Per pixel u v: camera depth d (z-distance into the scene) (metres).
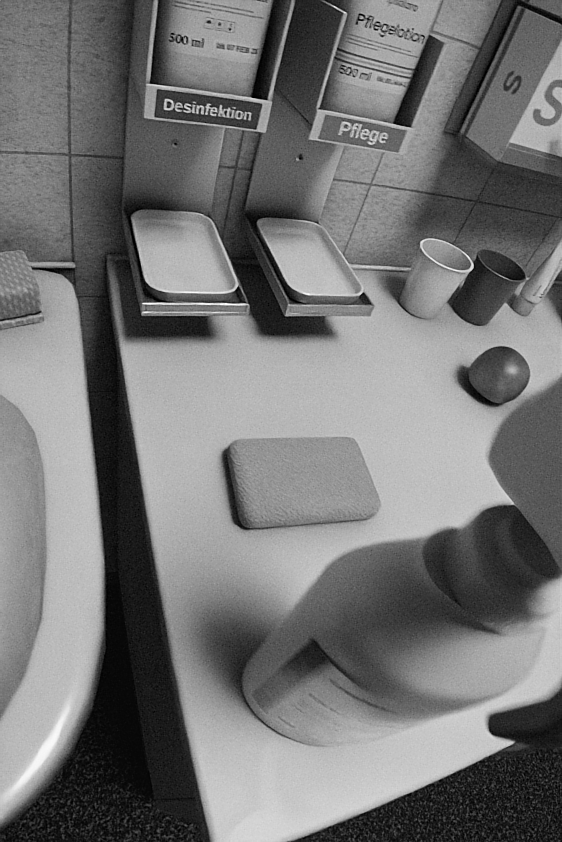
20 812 0.232
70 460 0.337
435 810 0.963
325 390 0.430
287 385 0.423
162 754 0.524
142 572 0.508
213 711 0.251
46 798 0.830
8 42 0.311
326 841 0.889
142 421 0.361
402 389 0.456
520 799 1.007
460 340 0.535
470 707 0.174
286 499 0.321
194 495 0.332
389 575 0.142
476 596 0.122
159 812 0.862
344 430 0.405
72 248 0.461
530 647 0.137
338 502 0.330
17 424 0.371
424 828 0.936
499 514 0.131
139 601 0.581
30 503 0.393
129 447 0.525
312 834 0.892
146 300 0.374
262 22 0.281
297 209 0.493
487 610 0.121
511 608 0.116
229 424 0.379
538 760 1.073
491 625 0.124
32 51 0.322
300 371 0.438
